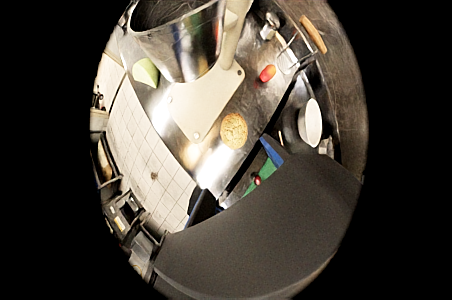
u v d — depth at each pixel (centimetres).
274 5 21.4
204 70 9.1
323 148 32.5
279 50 30.7
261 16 28.7
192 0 6.7
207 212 7.9
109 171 58.9
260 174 29.0
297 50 28.0
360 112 11.6
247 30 28.0
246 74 27.9
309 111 31.5
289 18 21.1
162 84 23.1
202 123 24.1
